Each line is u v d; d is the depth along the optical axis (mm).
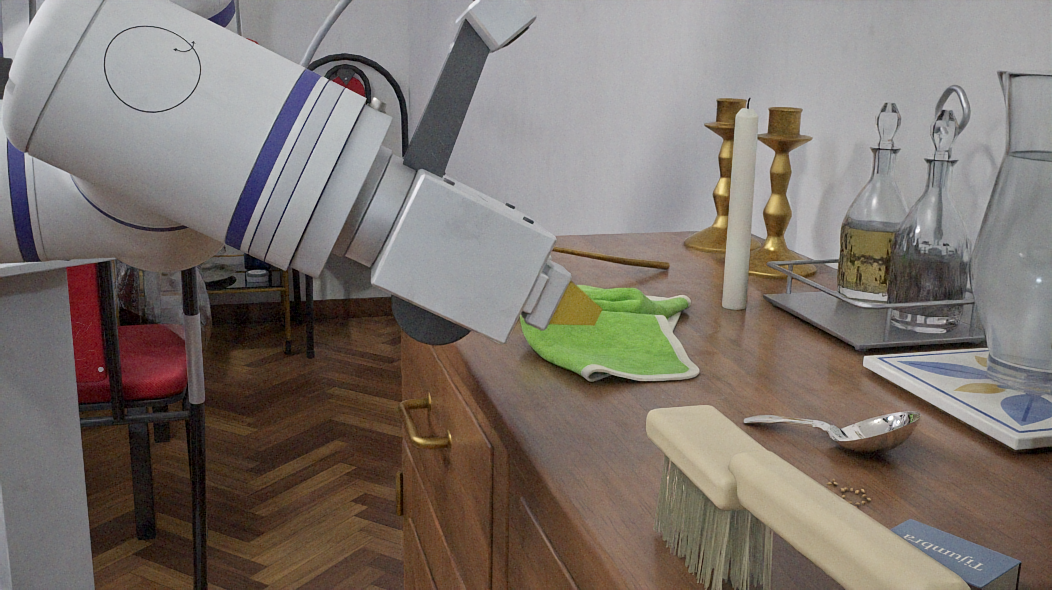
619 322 817
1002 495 567
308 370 3422
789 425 661
